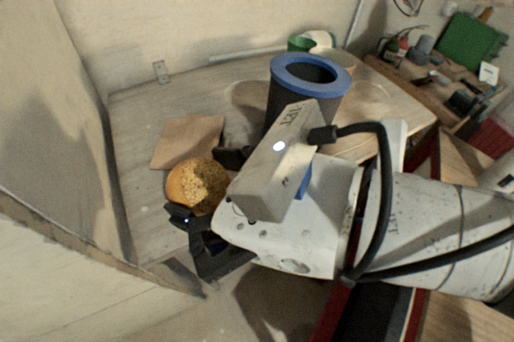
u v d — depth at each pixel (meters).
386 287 0.789
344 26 0.666
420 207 0.096
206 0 0.420
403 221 0.098
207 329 0.876
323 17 0.600
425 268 0.082
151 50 0.449
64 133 0.219
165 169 0.342
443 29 0.974
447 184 0.104
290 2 0.514
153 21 0.401
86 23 0.332
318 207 0.131
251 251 0.146
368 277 0.106
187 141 0.375
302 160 0.121
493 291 0.075
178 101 0.448
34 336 0.269
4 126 0.116
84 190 0.227
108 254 0.226
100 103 0.445
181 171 0.210
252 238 0.136
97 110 0.401
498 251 0.073
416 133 1.475
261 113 0.437
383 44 0.770
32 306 0.191
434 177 0.557
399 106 0.506
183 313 0.907
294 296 0.985
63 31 0.295
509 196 0.083
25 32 0.166
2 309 0.161
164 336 0.840
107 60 0.411
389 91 0.547
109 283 0.250
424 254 0.091
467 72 0.851
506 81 0.981
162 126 0.400
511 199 0.081
